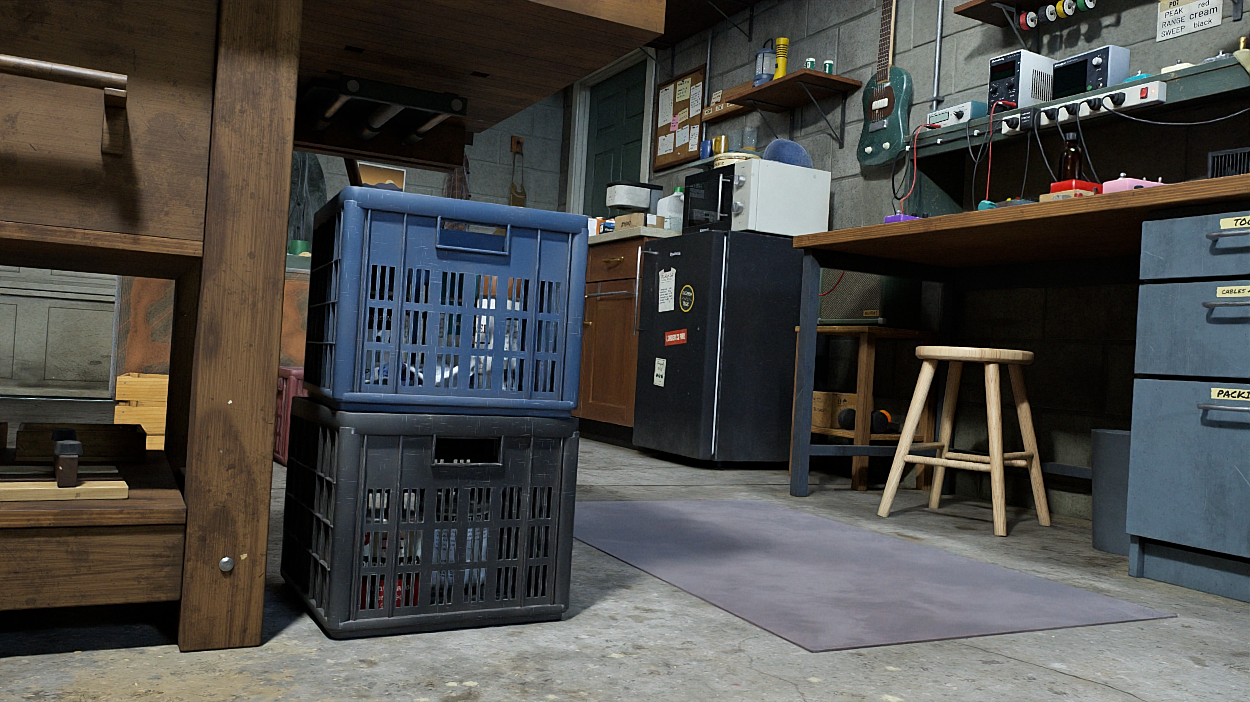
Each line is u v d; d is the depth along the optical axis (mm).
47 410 4165
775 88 3708
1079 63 2554
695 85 4641
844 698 1088
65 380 4843
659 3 1311
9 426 3425
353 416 1185
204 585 1115
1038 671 1236
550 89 1621
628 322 3936
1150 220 1915
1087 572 1923
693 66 4718
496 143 5898
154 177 1105
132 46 1093
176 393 1590
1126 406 2604
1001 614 1517
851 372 3579
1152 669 1276
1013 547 2164
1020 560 2009
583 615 1373
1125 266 2564
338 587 1181
